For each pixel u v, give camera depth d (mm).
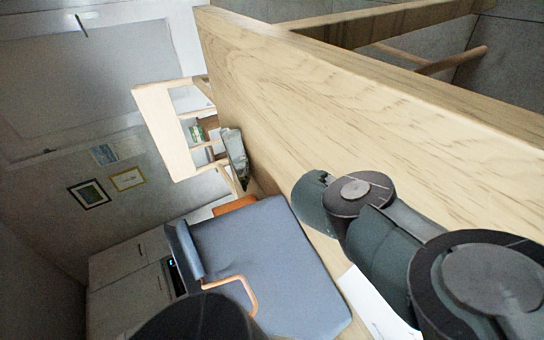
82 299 3074
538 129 91
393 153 137
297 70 187
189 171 839
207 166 863
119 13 1961
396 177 142
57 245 2743
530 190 89
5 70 1818
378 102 133
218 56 334
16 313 2077
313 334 247
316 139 200
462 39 710
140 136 2567
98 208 2757
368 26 437
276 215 297
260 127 300
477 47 669
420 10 486
